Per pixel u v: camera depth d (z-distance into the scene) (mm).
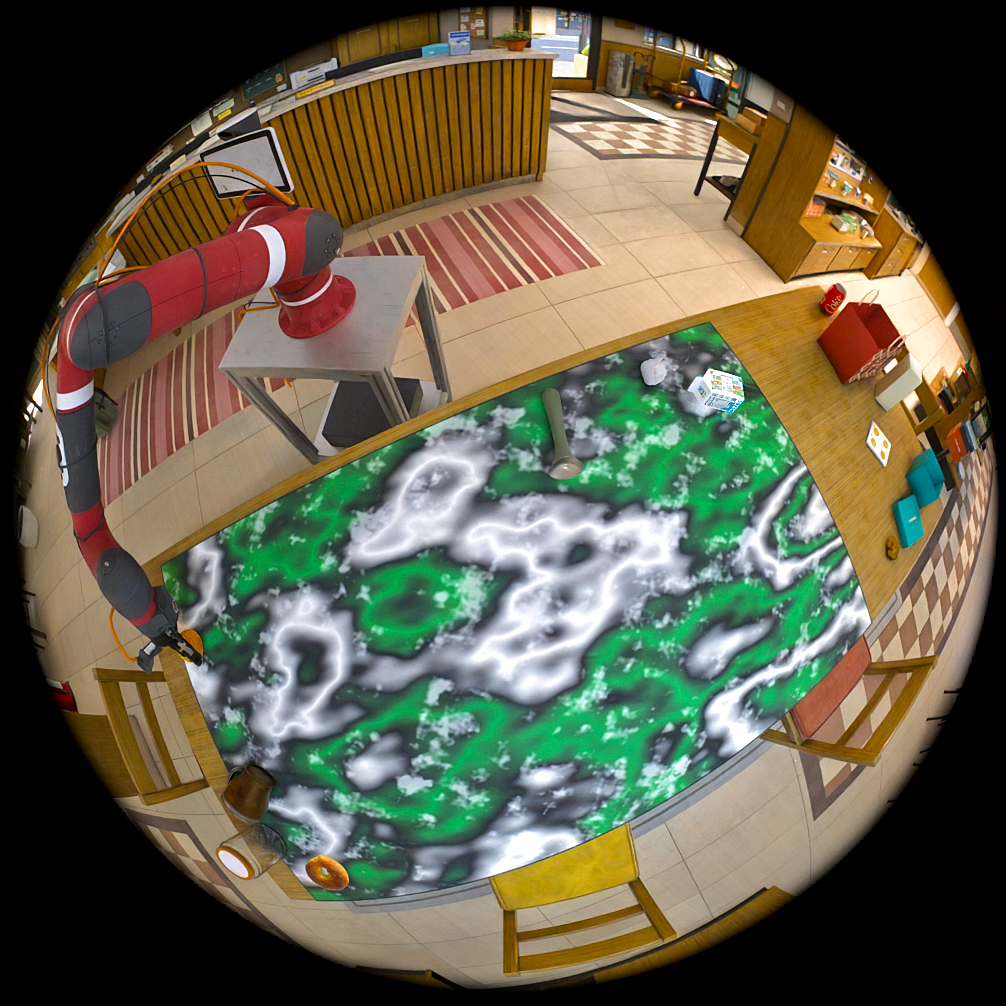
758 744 1274
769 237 1894
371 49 1567
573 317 1841
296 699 669
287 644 700
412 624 718
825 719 873
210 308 410
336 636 708
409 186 1873
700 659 695
